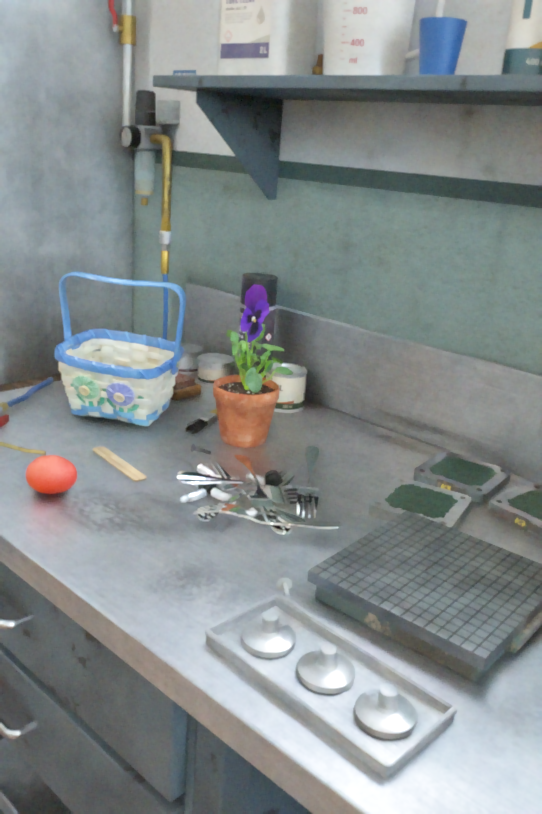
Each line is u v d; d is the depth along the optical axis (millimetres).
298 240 1381
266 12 1125
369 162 1245
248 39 1156
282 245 1410
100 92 1551
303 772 593
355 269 1306
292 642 717
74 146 1542
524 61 913
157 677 713
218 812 748
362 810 557
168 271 1564
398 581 785
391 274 1258
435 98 1025
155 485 1040
